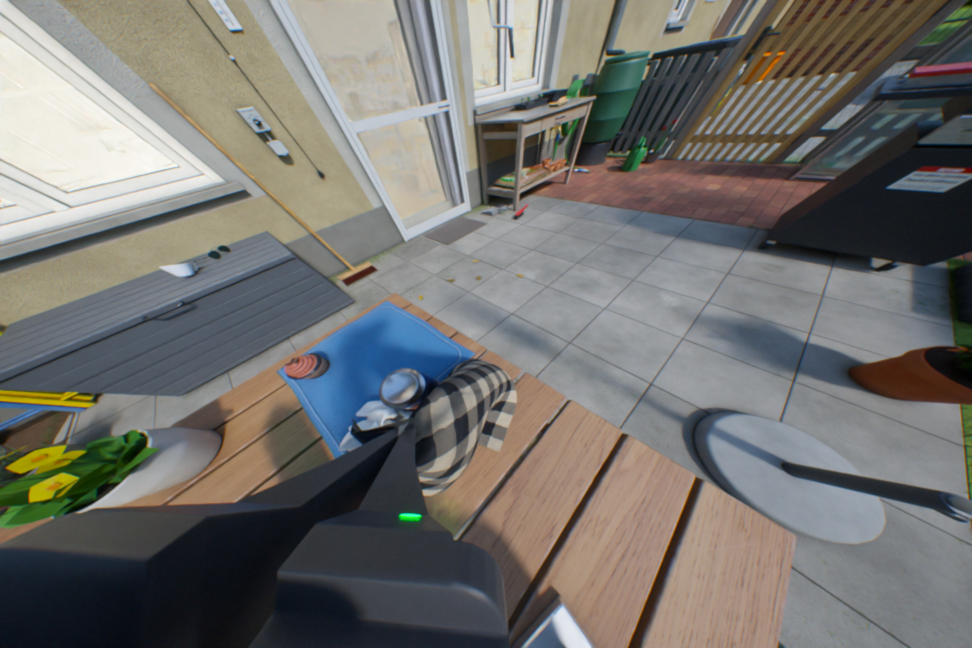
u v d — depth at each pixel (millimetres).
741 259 1352
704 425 775
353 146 1336
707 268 1340
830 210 1076
